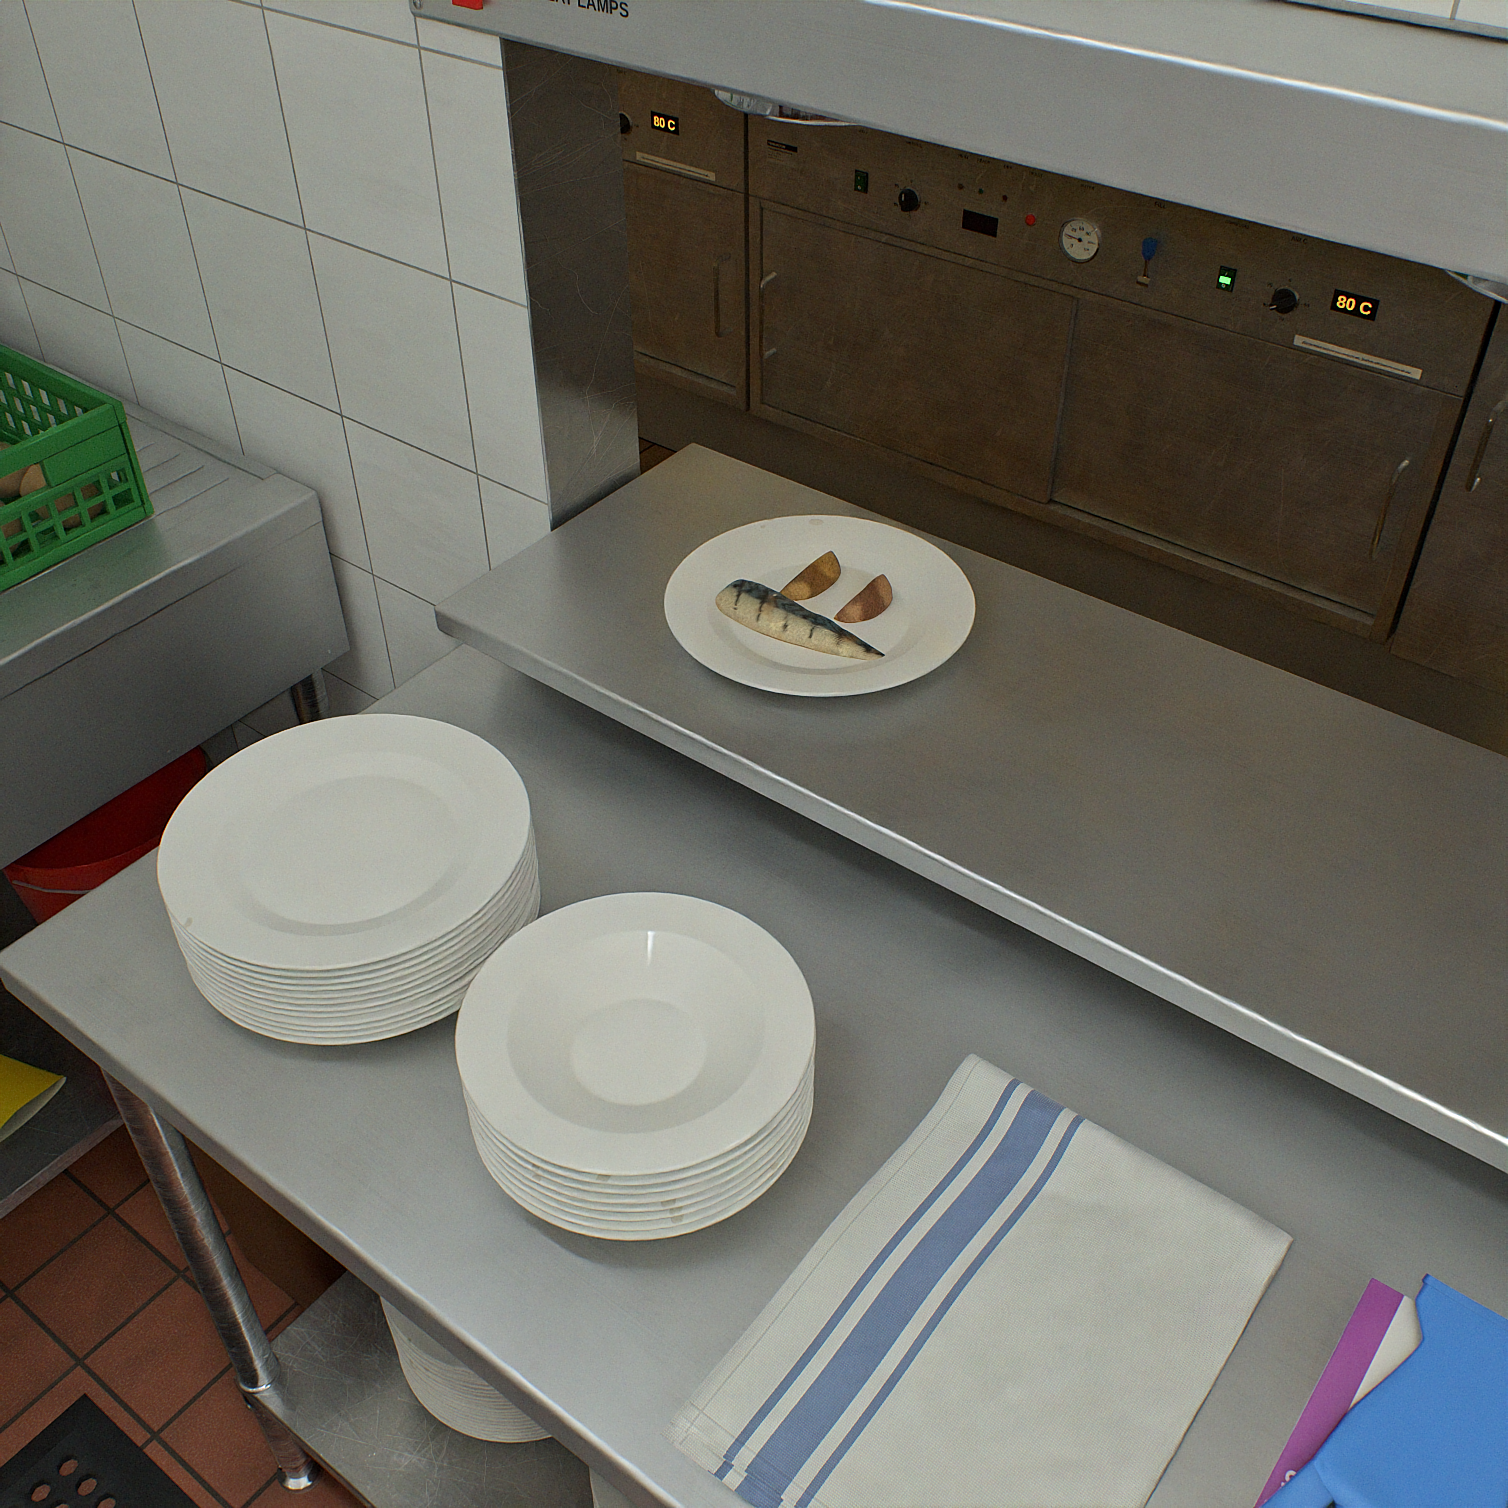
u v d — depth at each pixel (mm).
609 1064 1005
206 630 1660
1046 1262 974
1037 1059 1102
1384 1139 1048
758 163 2905
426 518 1627
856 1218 997
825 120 1000
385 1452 1569
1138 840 1149
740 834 1281
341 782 1206
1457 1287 964
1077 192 2536
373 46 1302
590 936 1057
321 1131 1061
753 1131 929
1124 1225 992
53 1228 2028
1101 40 796
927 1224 995
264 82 1416
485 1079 962
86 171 1683
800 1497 862
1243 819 1165
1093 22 816
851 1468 876
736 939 1051
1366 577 2606
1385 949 1065
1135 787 1194
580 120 1304
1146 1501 863
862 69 888
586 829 1287
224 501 1687
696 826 1288
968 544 3143
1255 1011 1025
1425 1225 997
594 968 1049
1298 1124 1058
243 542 1647
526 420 1438
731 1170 942
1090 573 2991
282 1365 1641
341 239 1468
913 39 859
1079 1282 963
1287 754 1222
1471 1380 842
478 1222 1006
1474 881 1114
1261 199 786
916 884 1235
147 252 1692
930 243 2763
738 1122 936
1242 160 781
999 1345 932
